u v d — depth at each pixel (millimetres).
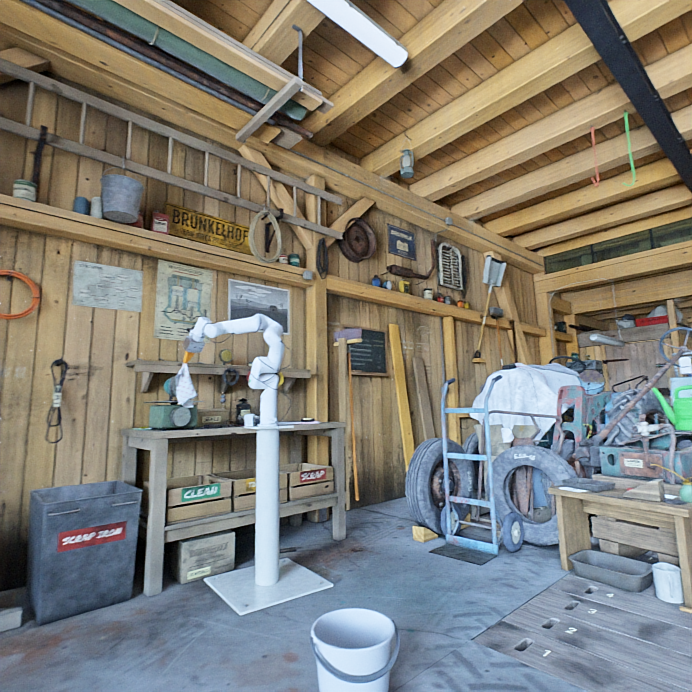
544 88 3469
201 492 2564
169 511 2429
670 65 3438
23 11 2297
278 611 2091
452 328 5477
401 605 2129
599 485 2631
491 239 6279
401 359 4798
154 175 3063
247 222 3753
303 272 3912
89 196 2933
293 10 2746
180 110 3252
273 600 2183
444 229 5551
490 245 6236
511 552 2857
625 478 2703
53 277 2733
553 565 2614
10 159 2658
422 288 5343
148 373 2907
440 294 5441
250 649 1765
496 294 6550
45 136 2590
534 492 3503
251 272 3579
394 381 4778
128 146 2974
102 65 2665
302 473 3061
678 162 4329
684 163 4349
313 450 3796
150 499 2381
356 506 4183
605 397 3841
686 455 2537
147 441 2544
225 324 2591
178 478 2880
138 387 2991
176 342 3207
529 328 6898
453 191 5116
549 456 2952
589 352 7886
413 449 4577
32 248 2678
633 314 8617
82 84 2975
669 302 7046
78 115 2949
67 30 2416
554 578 2420
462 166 4846
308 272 3906
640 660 1641
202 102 3003
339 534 3184
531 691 1475
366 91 3481
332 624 1544
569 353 8094
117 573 2218
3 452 2464
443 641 1797
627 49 3085
